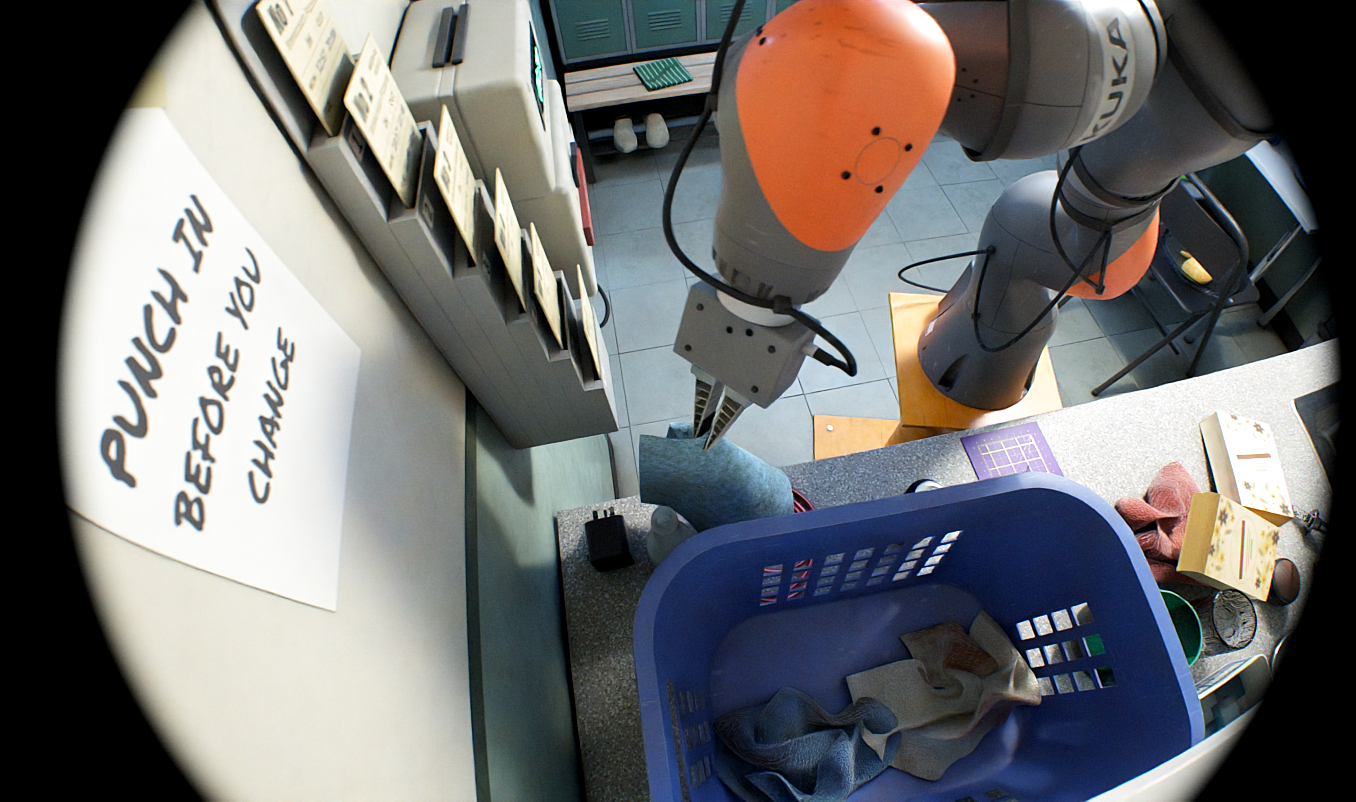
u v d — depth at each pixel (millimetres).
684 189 2445
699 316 456
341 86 315
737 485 614
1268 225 1935
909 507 532
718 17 2205
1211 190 2190
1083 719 545
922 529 572
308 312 283
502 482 582
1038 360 1012
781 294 392
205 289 206
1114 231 639
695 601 571
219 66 222
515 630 527
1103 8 321
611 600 725
